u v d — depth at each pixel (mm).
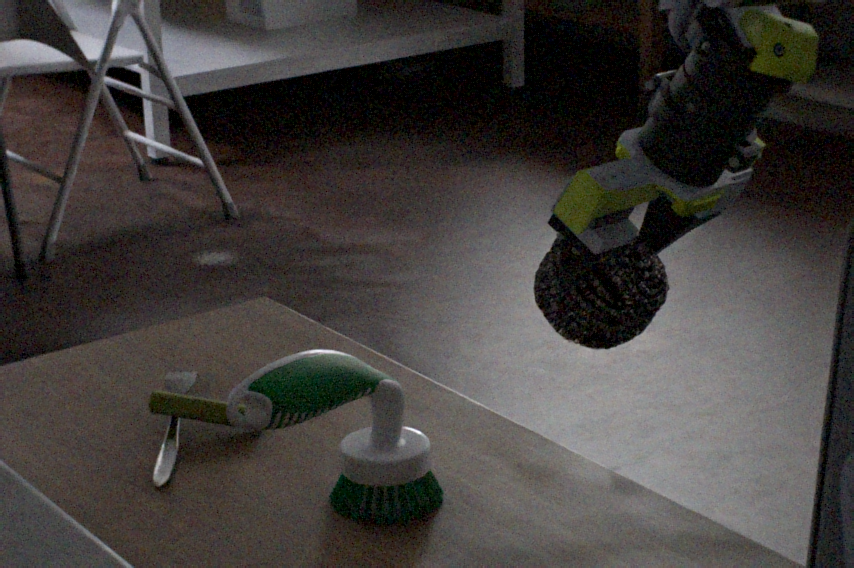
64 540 417
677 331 3443
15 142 4916
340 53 4921
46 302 3669
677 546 1088
